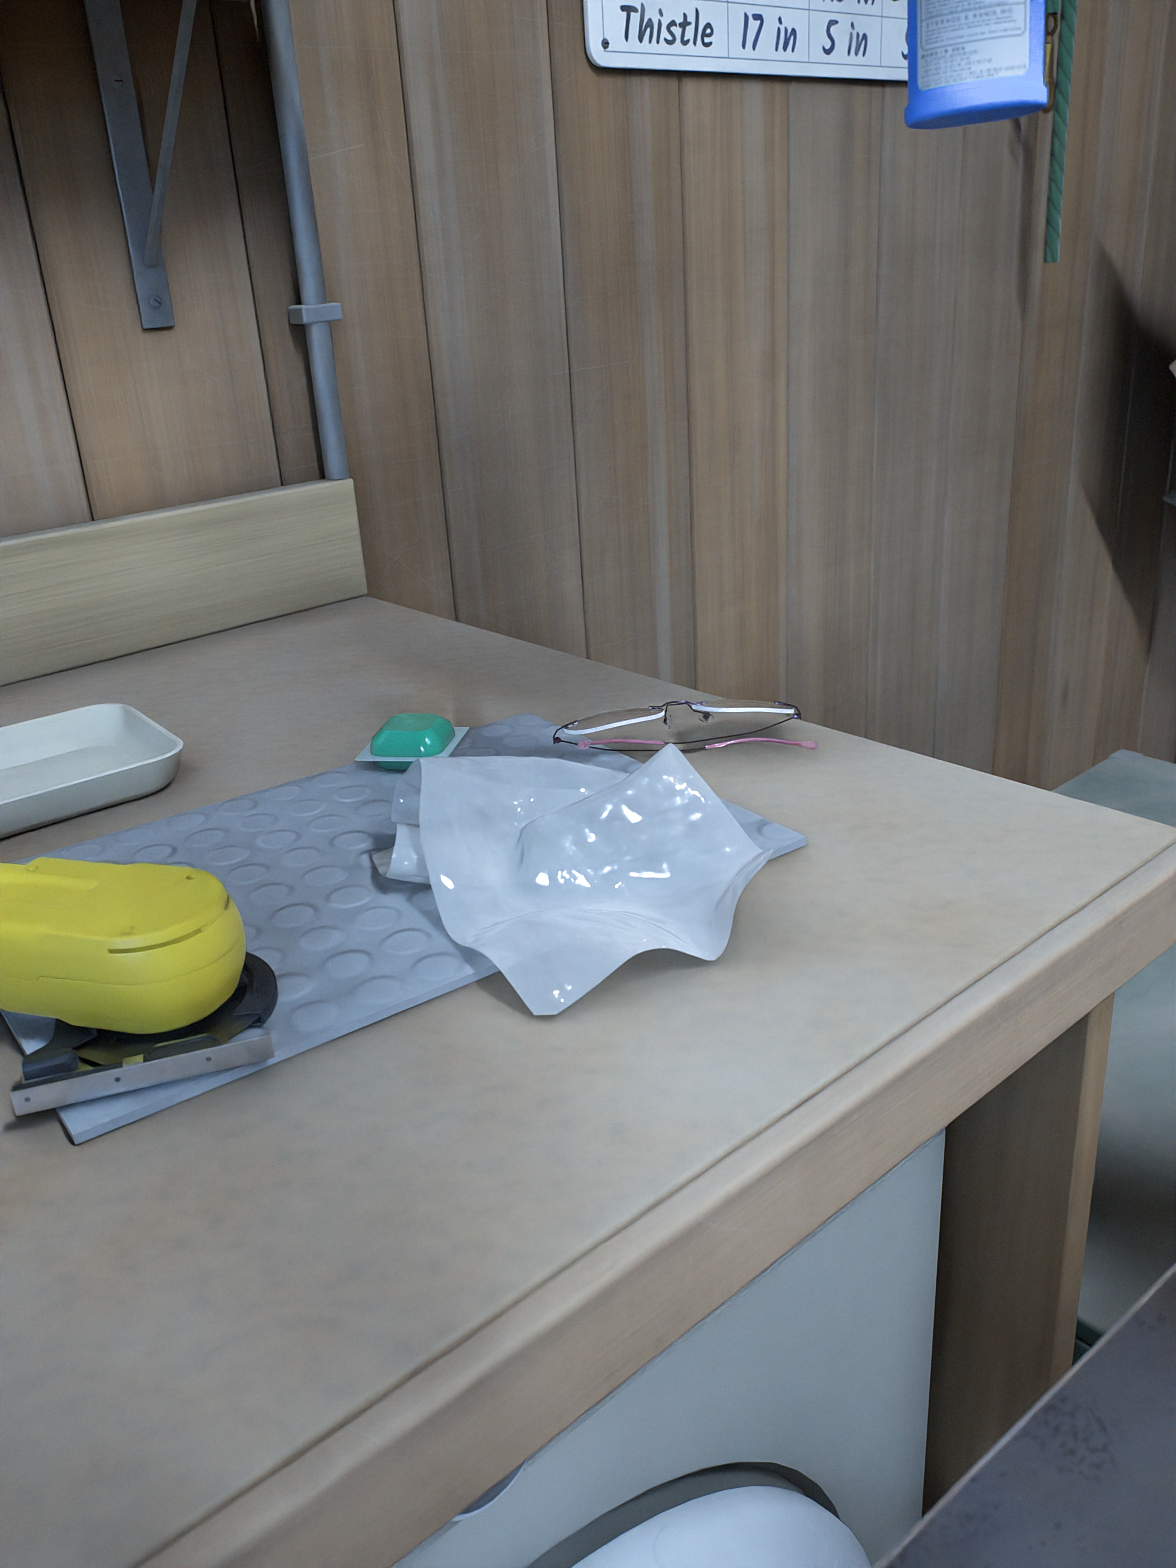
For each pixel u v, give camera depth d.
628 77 1.063
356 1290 0.332
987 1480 0.234
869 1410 0.671
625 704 0.733
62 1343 0.321
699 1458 0.568
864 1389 0.661
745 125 1.163
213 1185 0.373
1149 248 1.690
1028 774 1.833
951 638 1.607
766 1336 0.580
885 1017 0.433
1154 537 1.910
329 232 0.922
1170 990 1.077
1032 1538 0.224
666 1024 0.436
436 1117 0.396
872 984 0.452
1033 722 1.804
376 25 0.907
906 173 1.327
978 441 1.537
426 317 0.996
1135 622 1.939
